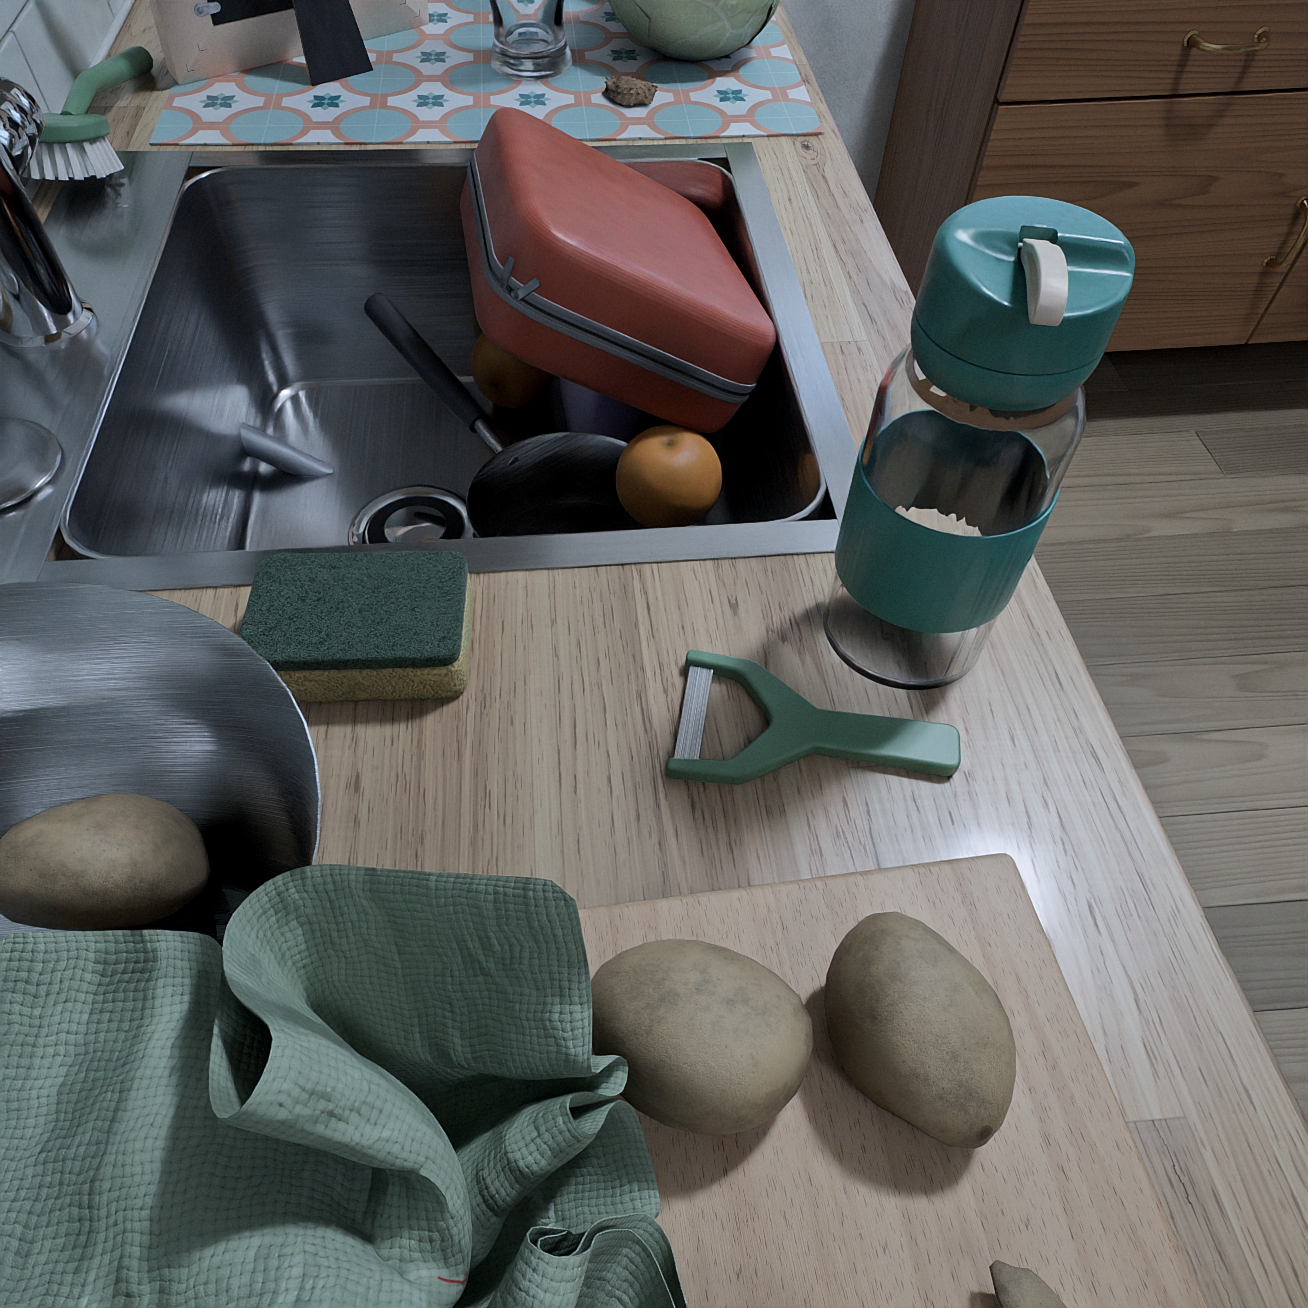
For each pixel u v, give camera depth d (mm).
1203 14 1389
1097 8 1367
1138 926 390
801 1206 311
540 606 485
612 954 359
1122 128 1497
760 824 413
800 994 352
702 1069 294
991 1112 304
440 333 854
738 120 805
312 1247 225
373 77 834
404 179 756
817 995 352
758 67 867
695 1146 321
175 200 707
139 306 628
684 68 862
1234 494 1887
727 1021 302
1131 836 415
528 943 266
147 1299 221
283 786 359
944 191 1652
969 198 1565
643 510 640
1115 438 1983
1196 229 1642
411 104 807
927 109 1705
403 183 758
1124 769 435
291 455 795
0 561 492
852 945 328
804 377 601
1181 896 399
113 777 394
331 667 425
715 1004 306
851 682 461
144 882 334
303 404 860
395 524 768
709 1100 294
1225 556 1786
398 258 801
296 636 428
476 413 739
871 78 1841
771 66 868
